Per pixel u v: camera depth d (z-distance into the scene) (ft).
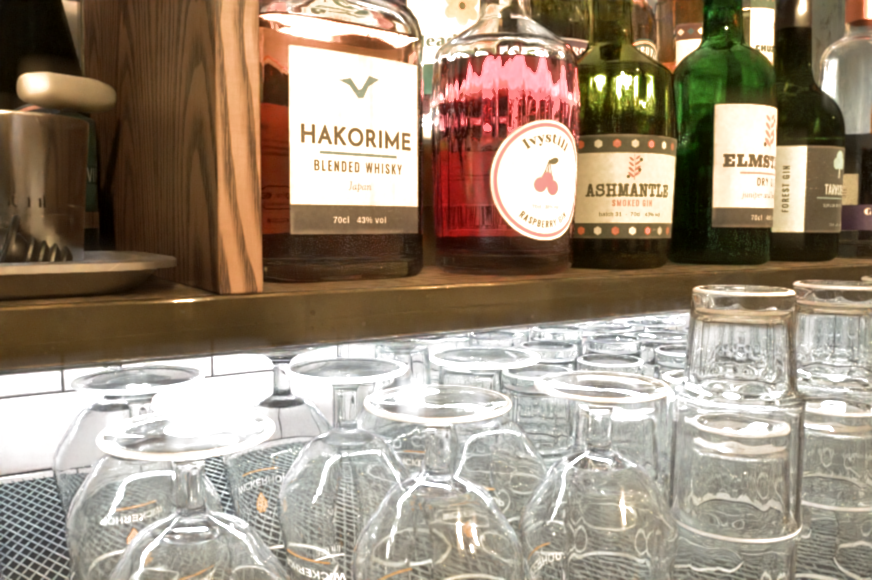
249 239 1.061
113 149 1.809
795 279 1.789
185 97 1.166
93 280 0.998
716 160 1.836
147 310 0.989
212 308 1.037
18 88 1.457
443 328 1.247
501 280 1.338
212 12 1.018
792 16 2.082
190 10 1.121
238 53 1.031
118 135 1.737
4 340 0.899
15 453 2.320
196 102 1.109
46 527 1.968
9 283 0.943
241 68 1.035
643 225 1.641
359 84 1.291
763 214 1.856
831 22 3.026
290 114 1.222
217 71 1.019
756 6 2.641
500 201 1.403
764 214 1.858
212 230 1.062
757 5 2.640
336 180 1.276
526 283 1.336
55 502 2.153
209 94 1.046
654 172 1.636
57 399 2.377
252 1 1.036
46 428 2.365
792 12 2.081
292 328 1.103
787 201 2.047
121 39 1.658
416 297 1.214
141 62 1.465
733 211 1.836
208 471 2.452
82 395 2.417
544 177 1.411
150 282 1.296
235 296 1.055
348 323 1.152
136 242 1.588
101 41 1.924
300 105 1.228
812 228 2.039
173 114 1.241
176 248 1.263
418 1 1.942
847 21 2.309
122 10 1.636
